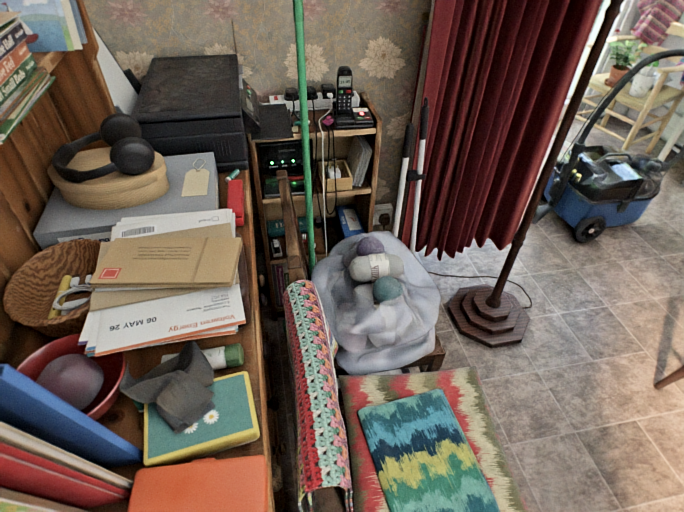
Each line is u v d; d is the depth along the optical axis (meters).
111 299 0.656
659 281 2.090
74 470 0.420
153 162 0.890
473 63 1.367
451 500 0.903
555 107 1.527
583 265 2.166
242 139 1.067
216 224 0.803
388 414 1.038
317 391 0.665
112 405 0.640
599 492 1.379
